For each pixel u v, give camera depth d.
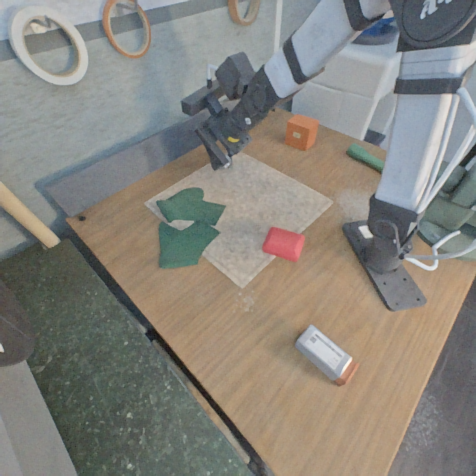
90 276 0.508
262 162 0.694
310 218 0.557
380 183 0.367
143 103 0.610
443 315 0.421
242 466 0.327
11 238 0.562
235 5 0.610
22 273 0.517
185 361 0.388
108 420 0.361
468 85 1.279
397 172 0.341
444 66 0.245
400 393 0.355
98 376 0.396
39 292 0.489
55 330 0.443
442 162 0.485
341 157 0.700
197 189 0.623
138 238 0.540
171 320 0.428
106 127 0.579
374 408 0.345
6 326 0.239
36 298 0.481
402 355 0.385
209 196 0.610
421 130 0.294
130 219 0.575
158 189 0.636
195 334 0.413
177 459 0.333
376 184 0.627
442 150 0.278
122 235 0.546
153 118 0.650
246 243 0.519
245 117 0.488
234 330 0.415
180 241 0.521
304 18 0.851
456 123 1.395
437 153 0.283
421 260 0.488
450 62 0.240
